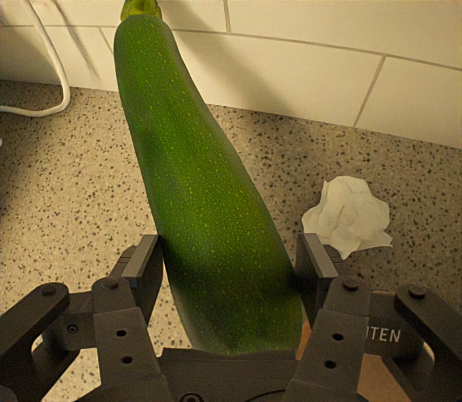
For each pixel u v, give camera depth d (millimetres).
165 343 238
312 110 271
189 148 145
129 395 55
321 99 255
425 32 165
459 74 180
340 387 54
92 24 258
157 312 249
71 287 272
